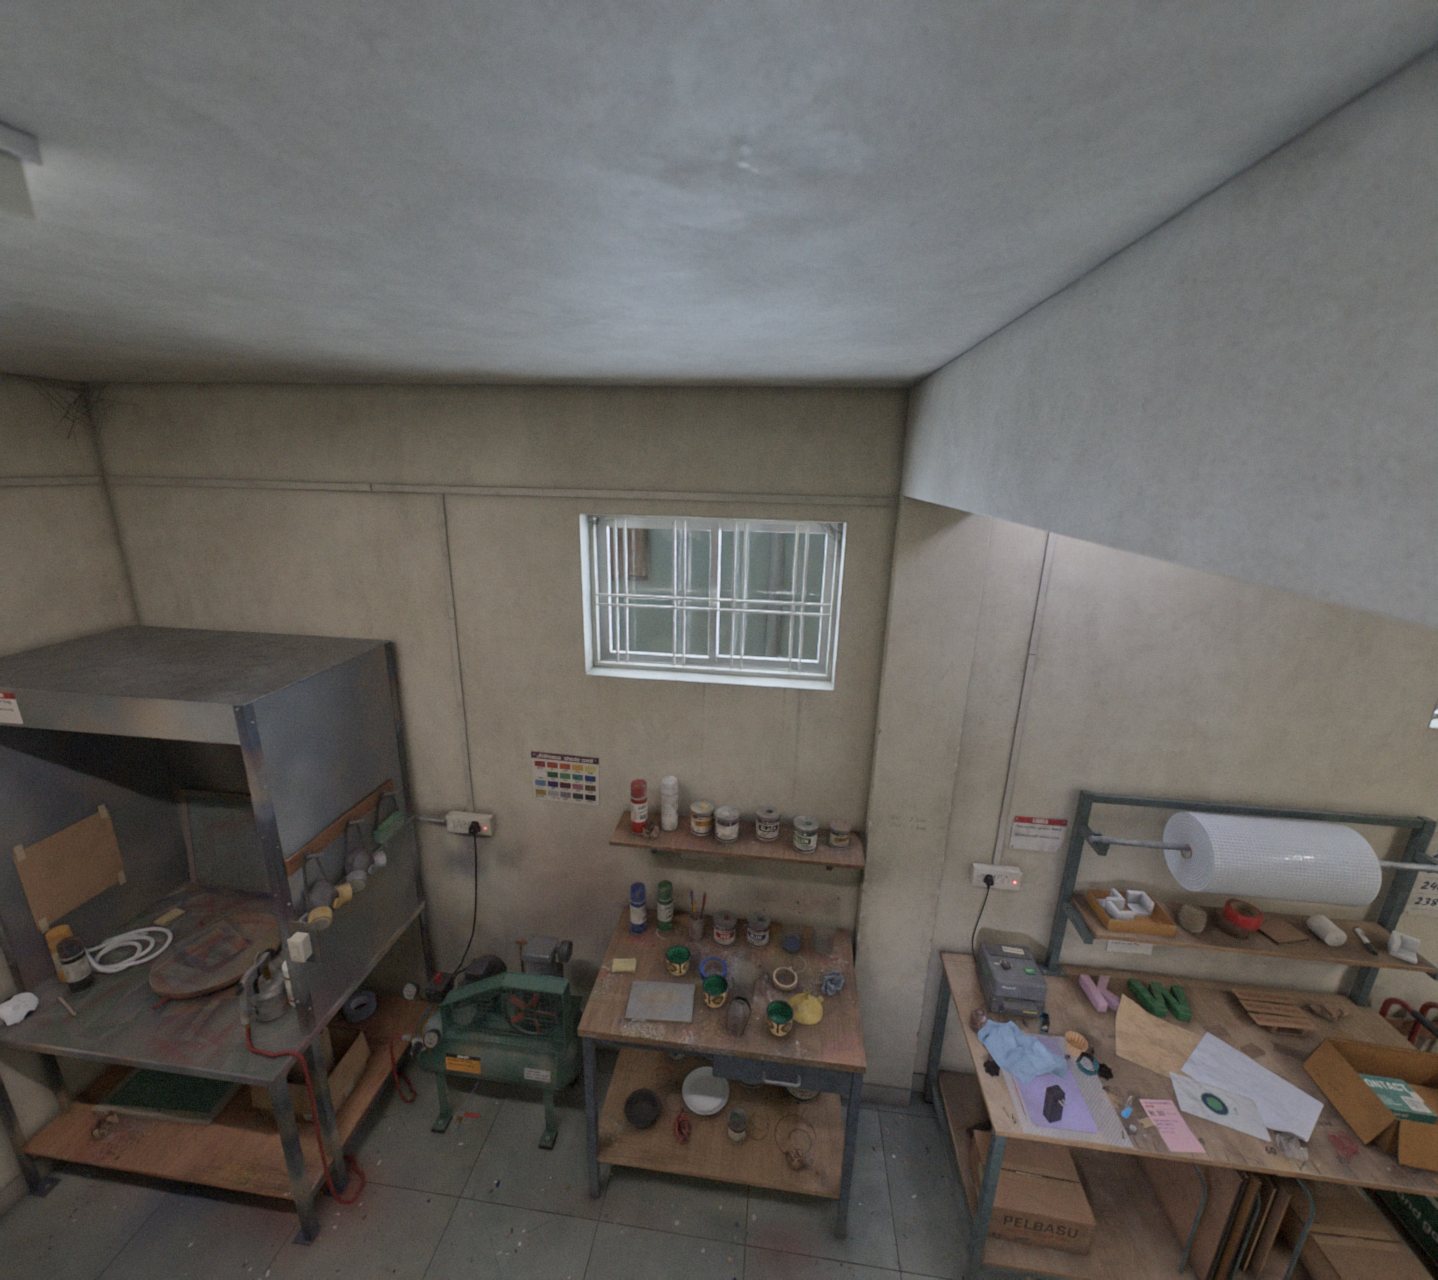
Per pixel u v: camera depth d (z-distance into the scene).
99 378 2.229
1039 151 0.508
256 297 1.034
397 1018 2.838
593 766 2.529
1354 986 2.341
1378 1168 1.780
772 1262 2.160
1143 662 2.146
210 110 0.474
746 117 0.468
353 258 0.820
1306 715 2.125
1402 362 0.382
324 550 2.421
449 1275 2.107
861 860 2.263
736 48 0.391
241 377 2.110
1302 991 2.387
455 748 2.592
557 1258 2.158
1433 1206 2.161
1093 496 0.761
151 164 0.565
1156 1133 1.861
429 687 2.528
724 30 0.375
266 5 0.362
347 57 0.408
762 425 2.091
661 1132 2.371
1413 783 2.142
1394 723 2.096
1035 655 2.176
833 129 0.482
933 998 2.631
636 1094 2.475
